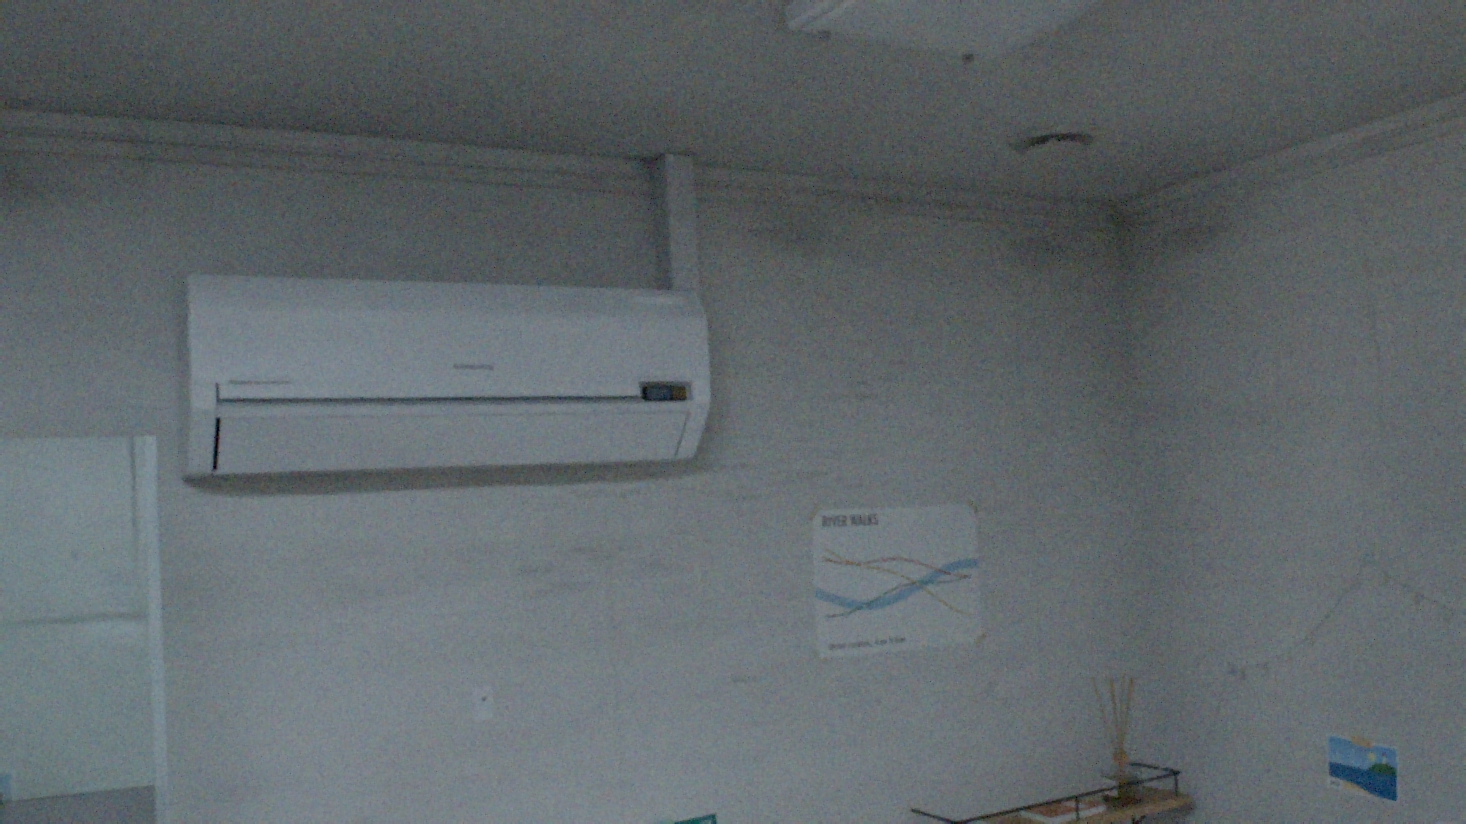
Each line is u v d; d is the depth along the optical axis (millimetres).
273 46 1600
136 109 1794
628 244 2201
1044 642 2562
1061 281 2680
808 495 2327
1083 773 2580
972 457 2518
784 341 2334
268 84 1734
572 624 2084
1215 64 1879
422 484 1988
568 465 2075
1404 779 2178
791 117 2034
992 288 2586
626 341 1965
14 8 1423
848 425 2384
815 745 2283
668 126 2044
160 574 1792
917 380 2471
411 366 1800
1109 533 2677
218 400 1689
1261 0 1633
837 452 2366
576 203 2161
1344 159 2264
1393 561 2198
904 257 2486
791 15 1492
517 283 2096
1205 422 2568
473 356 1845
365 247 1980
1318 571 2335
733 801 2193
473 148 2074
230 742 1814
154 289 1824
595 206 2178
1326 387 2316
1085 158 2380
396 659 1941
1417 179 2147
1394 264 2189
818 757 2283
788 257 2356
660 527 2178
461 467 1936
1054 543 2600
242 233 1892
